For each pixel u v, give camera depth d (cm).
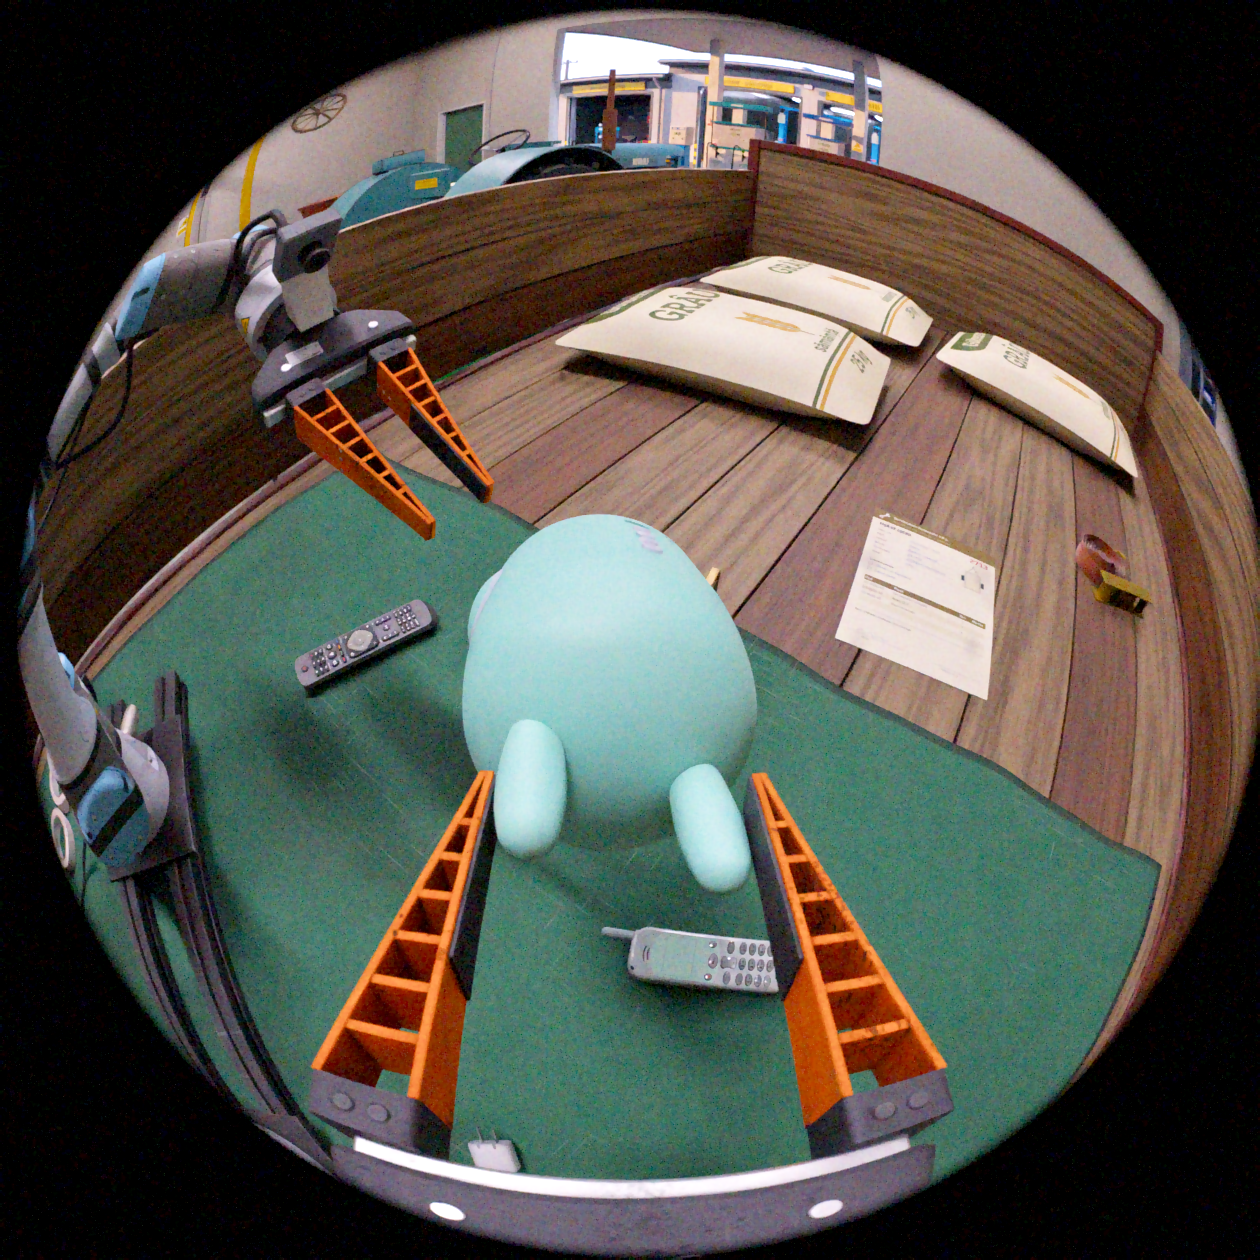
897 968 44.0
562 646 17.4
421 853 50.4
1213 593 61.0
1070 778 56.4
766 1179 6.0
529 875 49.9
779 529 82.2
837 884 49.9
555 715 17.2
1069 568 82.1
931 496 91.1
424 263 88.9
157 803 42.5
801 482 90.2
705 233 154.4
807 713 62.3
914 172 317.6
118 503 57.5
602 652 17.3
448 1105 8.1
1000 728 61.4
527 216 99.7
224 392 67.9
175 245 323.5
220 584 71.7
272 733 57.1
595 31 478.7
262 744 56.0
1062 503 95.6
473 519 81.0
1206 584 64.4
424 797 54.2
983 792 55.8
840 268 166.6
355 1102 6.3
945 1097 6.5
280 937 42.4
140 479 60.1
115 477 54.9
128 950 33.7
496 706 17.9
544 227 105.7
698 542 79.5
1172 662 69.2
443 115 484.3
